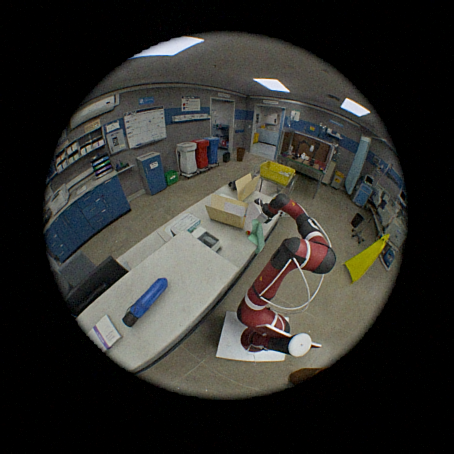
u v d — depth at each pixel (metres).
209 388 0.503
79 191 1.333
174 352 0.821
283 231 2.119
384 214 1.615
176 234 0.668
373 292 1.034
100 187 1.578
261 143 7.219
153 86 1.627
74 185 1.360
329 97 1.622
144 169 2.273
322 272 0.360
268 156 5.200
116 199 1.930
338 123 2.554
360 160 2.222
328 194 3.201
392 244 1.306
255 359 0.519
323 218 2.404
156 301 0.384
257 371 0.685
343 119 2.348
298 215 0.672
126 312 0.300
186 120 2.799
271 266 0.417
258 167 4.130
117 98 1.230
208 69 1.545
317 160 3.212
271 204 0.748
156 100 1.924
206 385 0.538
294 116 3.403
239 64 1.278
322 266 0.350
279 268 0.384
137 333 0.277
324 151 2.936
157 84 1.655
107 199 1.772
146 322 0.318
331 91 1.237
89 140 1.277
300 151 3.440
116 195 1.901
